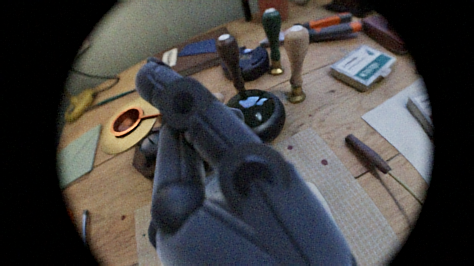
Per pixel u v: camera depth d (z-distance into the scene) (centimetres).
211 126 5.3
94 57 39.0
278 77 25.7
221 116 5.5
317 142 18.1
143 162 20.8
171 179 5.4
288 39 15.3
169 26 41.0
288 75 25.4
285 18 35.7
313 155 17.4
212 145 5.3
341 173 15.7
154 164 20.1
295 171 5.4
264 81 25.9
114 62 42.4
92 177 23.6
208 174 19.2
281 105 18.8
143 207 18.6
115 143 16.0
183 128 5.5
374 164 14.2
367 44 25.7
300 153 17.8
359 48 23.3
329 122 19.2
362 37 27.1
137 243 16.3
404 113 17.3
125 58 42.9
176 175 5.4
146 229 17.0
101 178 23.0
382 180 14.4
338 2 32.9
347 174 15.5
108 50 39.4
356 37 27.5
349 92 20.9
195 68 31.4
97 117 33.3
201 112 5.4
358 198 14.1
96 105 35.2
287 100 22.6
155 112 17.0
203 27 44.2
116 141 16.1
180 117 5.5
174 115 5.6
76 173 24.5
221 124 5.3
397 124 16.8
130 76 40.1
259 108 17.4
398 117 17.2
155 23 39.2
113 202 20.1
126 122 18.4
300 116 20.6
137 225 17.5
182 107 5.5
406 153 14.9
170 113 5.6
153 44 43.0
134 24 37.4
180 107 5.5
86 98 36.5
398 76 20.5
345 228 13.1
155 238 6.0
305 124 19.8
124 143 15.6
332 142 17.8
